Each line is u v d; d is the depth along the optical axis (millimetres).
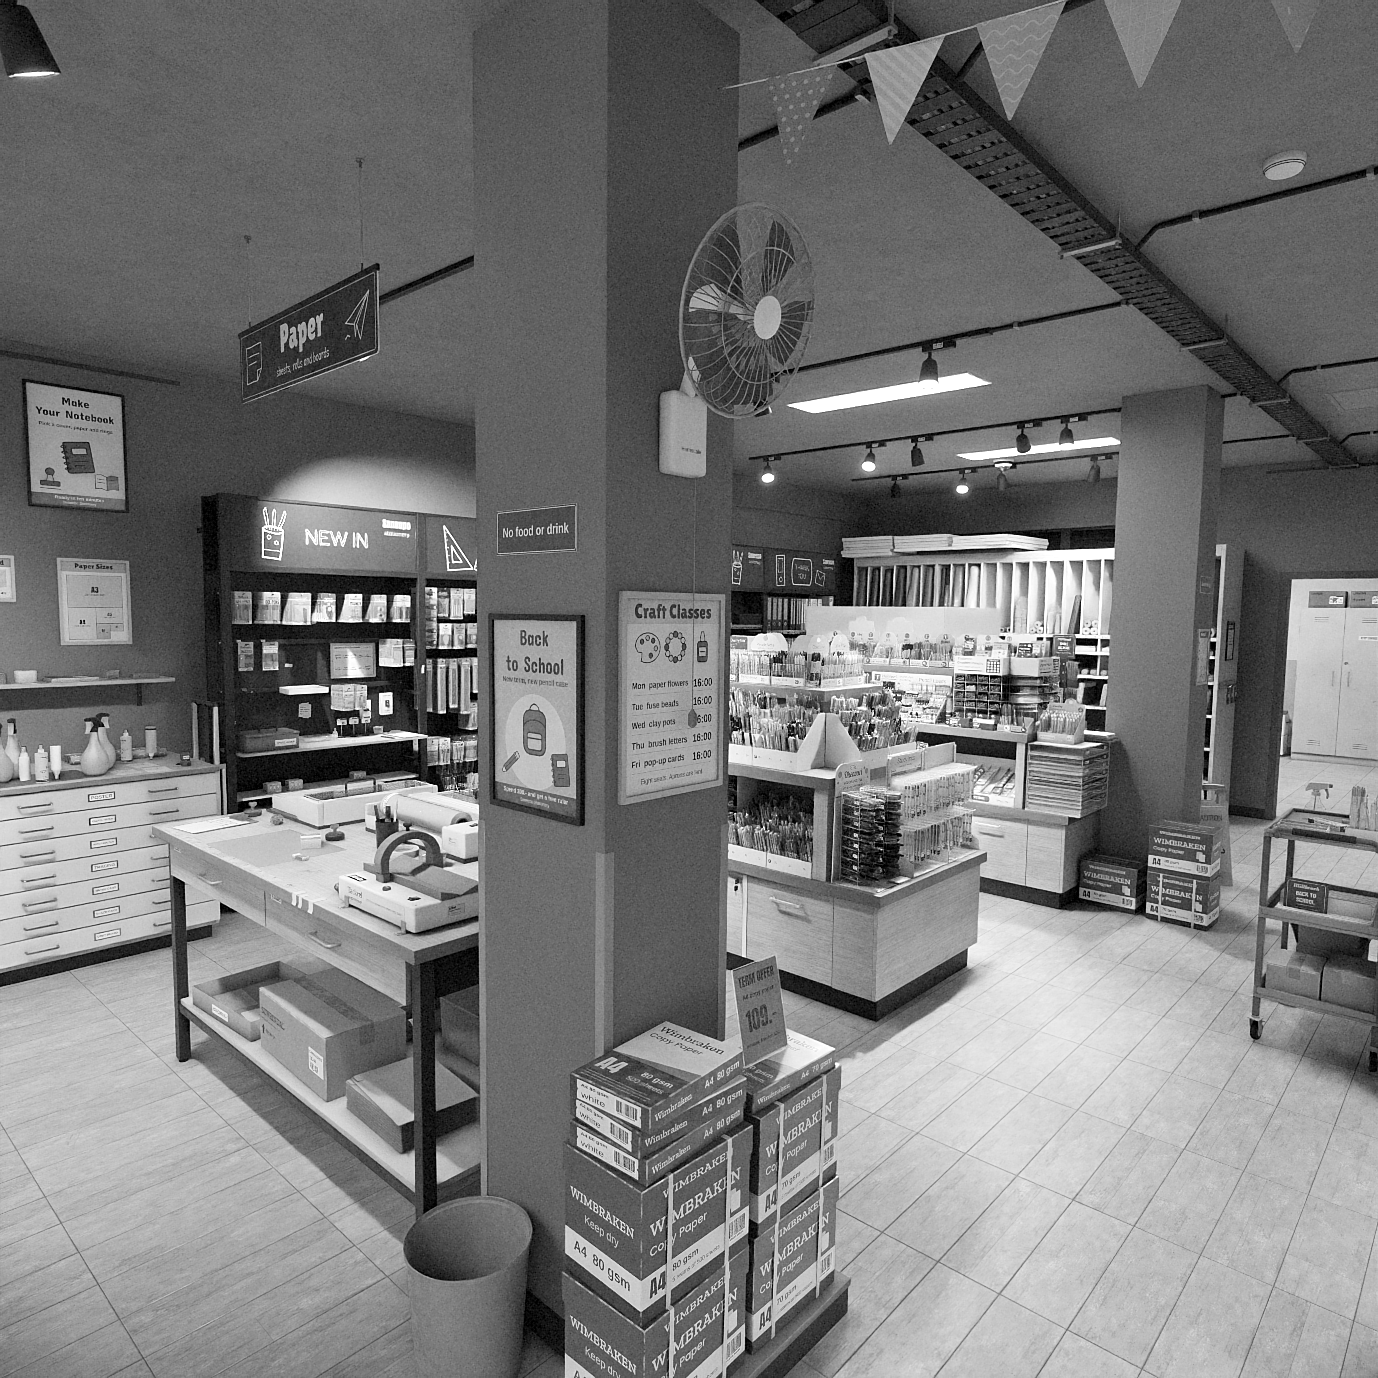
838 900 3873
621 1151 1745
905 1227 2556
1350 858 6571
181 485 5101
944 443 6905
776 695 4319
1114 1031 3781
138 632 4991
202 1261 2391
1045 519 8931
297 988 3032
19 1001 3944
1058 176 2549
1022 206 2674
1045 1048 3625
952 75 2077
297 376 2992
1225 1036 3747
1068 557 8150
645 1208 1701
